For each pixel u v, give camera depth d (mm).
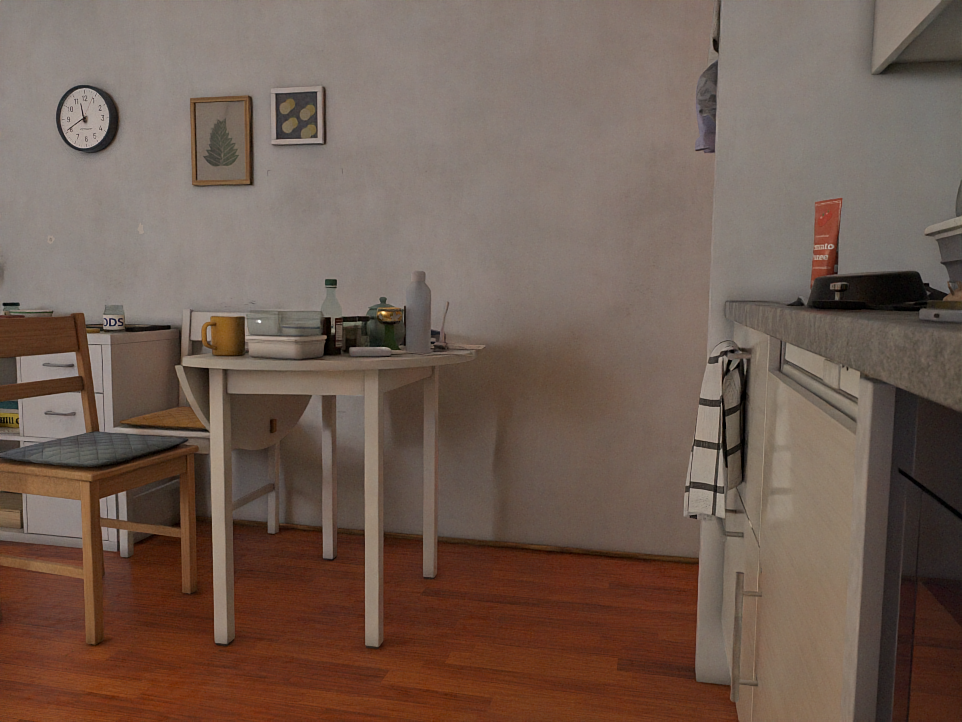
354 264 2848
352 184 2823
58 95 3058
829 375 846
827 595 725
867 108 1662
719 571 1816
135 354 2769
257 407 2242
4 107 3117
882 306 896
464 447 2817
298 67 2830
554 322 2705
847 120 1673
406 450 2867
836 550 696
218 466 1961
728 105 1723
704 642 1838
